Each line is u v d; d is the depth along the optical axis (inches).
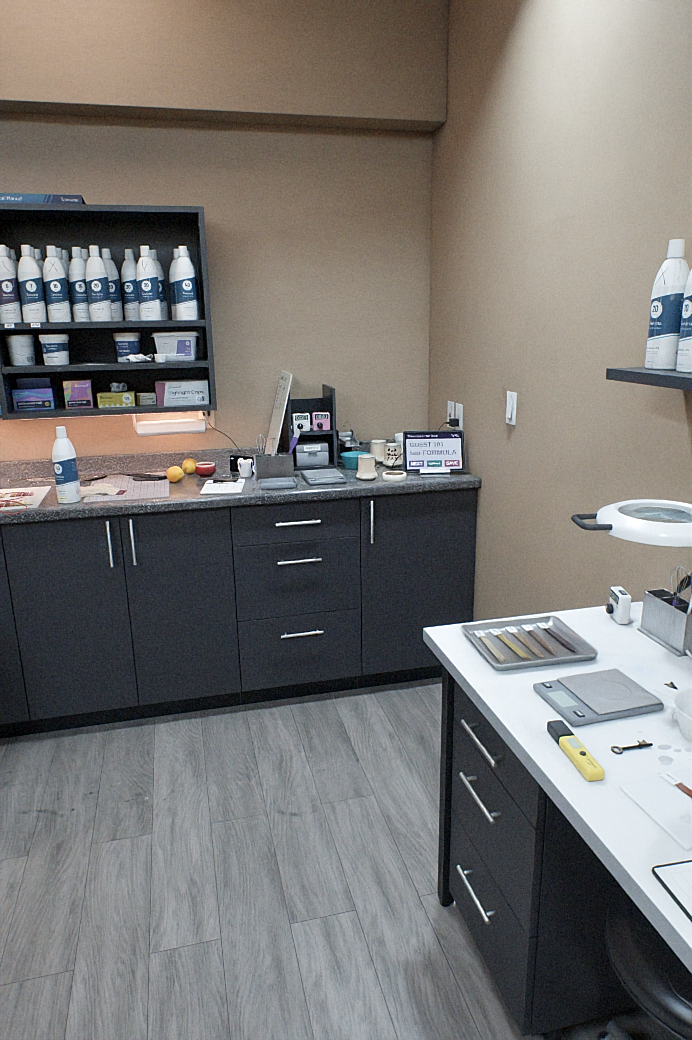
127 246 113.34
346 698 118.15
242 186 115.48
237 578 107.78
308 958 70.42
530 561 98.48
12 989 67.67
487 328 105.73
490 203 101.53
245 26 103.92
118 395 110.87
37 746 106.25
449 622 118.70
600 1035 60.89
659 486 70.80
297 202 118.11
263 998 66.36
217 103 105.62
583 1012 60.44
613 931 47.53
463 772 67.89
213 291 118.54
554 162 84.54
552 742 50.70
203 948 71.73
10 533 98.18
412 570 114.55
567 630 66.98
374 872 81.15
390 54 109.57
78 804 93.37
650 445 71.64
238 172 114.80
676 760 48.44
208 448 125.03
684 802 43.88
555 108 83.41
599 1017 61.09
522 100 90.58
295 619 111.83
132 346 110.04
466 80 105.89
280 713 114.01
